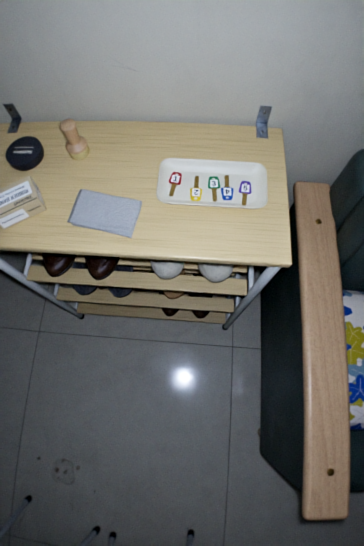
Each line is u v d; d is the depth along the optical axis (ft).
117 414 3.699
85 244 1.753
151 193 1.849
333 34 1.366
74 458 3.544
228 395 3.732
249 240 1.730
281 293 2.796
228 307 3.080
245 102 1.863
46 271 2.507
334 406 1.888
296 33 1.399
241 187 1.816
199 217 1.786
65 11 1.368
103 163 1.932
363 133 1.971
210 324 4.017
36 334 4.043
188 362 3.872
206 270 2.389
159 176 1.809
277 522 3.246
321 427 1.852
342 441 1.818
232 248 1.717
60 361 3.922
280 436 2.481
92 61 1.656
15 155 1.893
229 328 3.993
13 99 1.930
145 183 1.873
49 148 1.991
